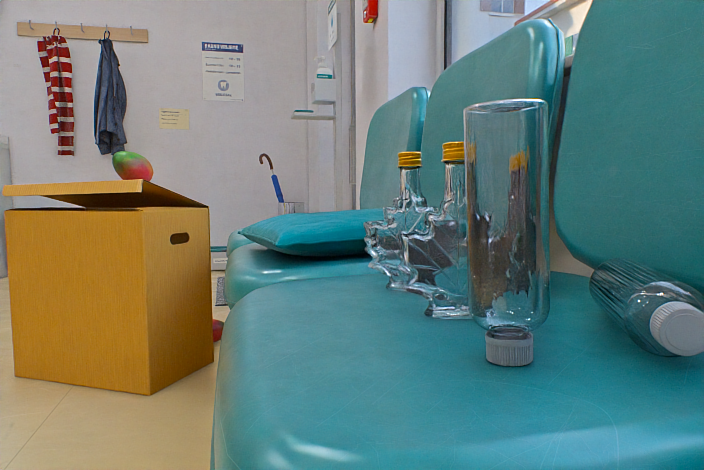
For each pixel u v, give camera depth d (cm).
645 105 57.7
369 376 30.2
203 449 111.6
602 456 21.0
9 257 154.0
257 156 399.9
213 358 169.5
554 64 79.1
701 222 49.4
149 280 140.1
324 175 362.1
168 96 382.5
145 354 140.6
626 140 59.8
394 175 144.1
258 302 52.2
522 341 31.0
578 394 26.5
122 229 139.7
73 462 106.6
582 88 67.6
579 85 68.1
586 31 68.0
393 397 27.0
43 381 153.2
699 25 52.3
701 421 23.1
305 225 82.2
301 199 410.0
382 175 156.8
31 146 365.3
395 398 26.9
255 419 25.9
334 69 221.7
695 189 50.6
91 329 146.0
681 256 51.1
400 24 198.7
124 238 139.7
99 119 356.4
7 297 280.7
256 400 27.9
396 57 199.3
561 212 68.7
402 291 56.0
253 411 26.9
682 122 53.0
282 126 402.3
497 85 91.7
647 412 24.0
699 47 52.1
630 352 33.7
